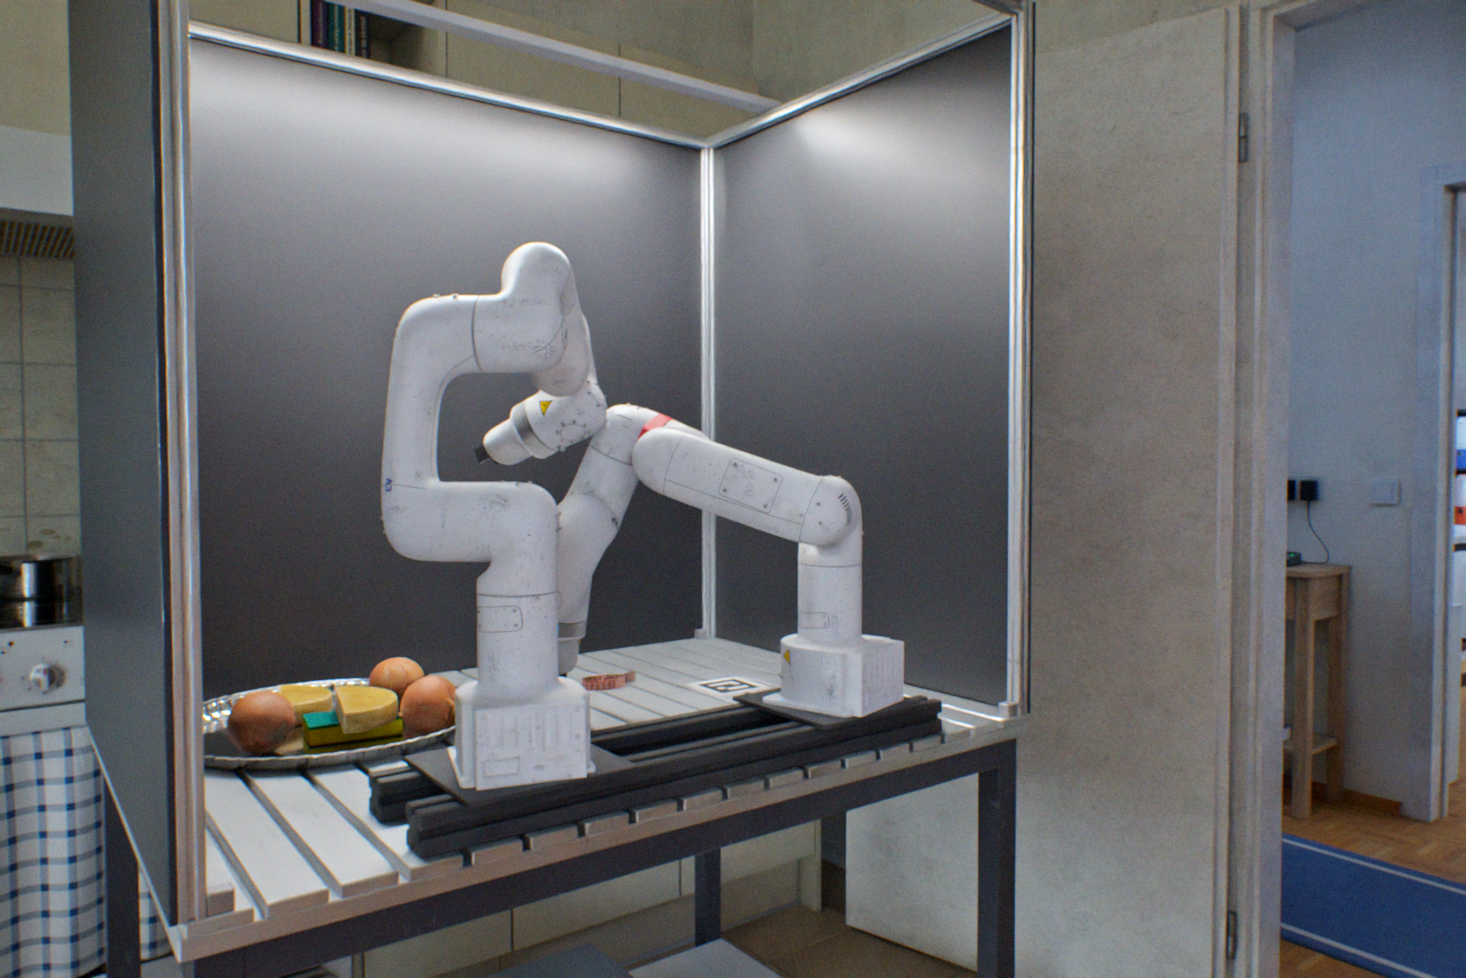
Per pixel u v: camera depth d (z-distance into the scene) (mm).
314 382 1528
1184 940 1968
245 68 1460
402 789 988
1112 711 2048
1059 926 2134
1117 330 2020
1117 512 2030
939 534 1506
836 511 1146
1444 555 3214
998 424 1415
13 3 1728
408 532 982
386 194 1586
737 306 1893
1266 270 1915
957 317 1469
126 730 963
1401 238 3235
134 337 848
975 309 1443
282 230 1496
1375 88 3284
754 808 1101
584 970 1577
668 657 1779
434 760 1026
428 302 1035
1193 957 1958
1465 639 6209
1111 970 2064
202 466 1440
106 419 1048
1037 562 2144
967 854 2271
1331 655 3377
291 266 1504
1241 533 1939
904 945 2387
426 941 1958
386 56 2408
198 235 1429
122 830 1351
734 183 1892
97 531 1157
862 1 2734
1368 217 3309
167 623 755
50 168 1643
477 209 1676
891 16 2650
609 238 1828
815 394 1722
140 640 861
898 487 1571
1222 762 1938
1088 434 2064
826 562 1235
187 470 761
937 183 1494
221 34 1423
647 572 1895
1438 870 2831
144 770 859
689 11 2967
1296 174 3485
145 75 760
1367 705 3344
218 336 1448
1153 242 1970
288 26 1995
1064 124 2080
